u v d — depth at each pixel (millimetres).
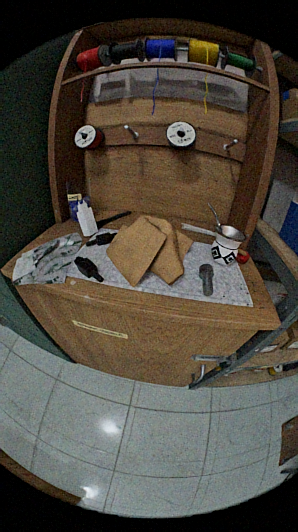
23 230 375
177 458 382
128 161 498
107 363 579
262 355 464
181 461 361
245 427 495
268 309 267
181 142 361
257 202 357
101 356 523
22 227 368
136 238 296
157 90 312
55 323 415
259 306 273
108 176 542
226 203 540
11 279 320
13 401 438
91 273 287
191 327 289
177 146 370
